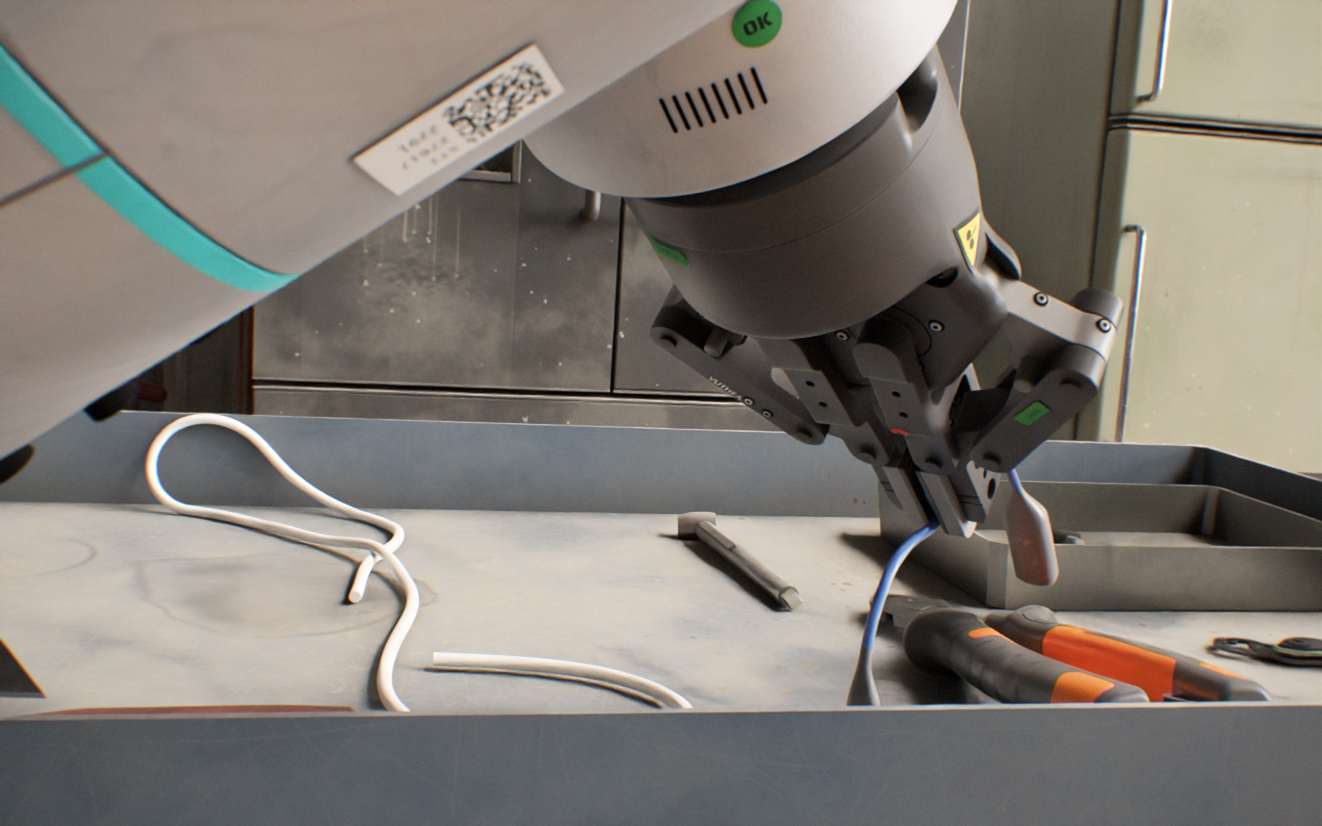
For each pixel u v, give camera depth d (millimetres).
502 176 1802
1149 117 2062
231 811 305
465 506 741
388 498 732
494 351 1837
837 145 280
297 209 130
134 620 517
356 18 114
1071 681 423
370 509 729
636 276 1861
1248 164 2107
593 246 1843
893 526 720
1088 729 345
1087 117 2169
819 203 283
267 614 535
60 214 117
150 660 475
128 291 128
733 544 651
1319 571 636
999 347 2446
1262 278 2140
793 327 311
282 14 111
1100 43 2137
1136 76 2050
